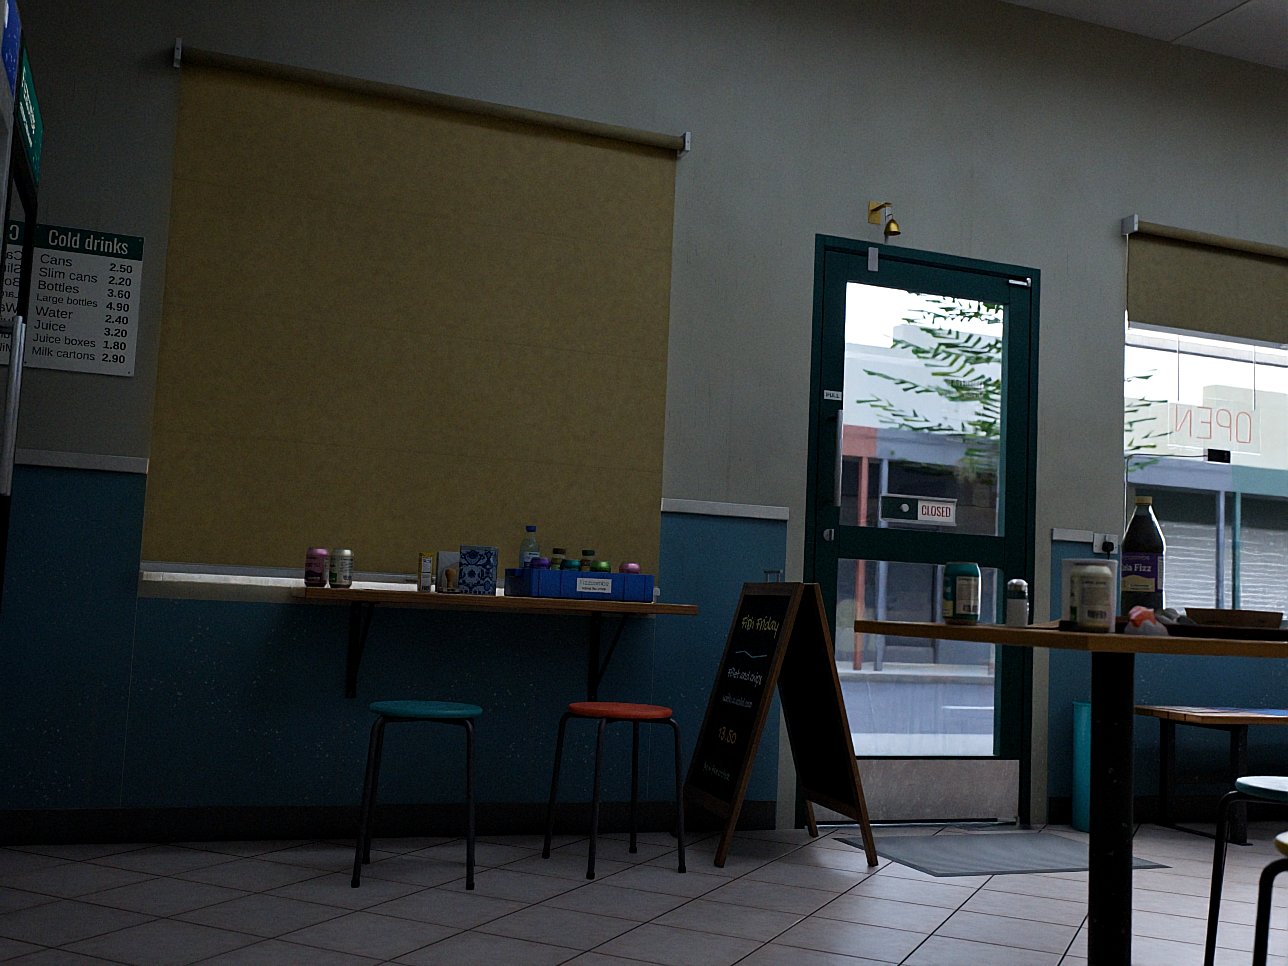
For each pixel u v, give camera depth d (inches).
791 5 185.22
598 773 140.68
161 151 153.35
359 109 161.56
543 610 166.07
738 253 179.50
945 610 94.23
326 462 156.91
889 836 172.87
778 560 178.43
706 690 173.30
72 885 125.62
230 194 155.24
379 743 141.91
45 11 149.89
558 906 126.20
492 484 164.04
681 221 176.75
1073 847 171.28
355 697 156.68
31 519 145.68
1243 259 211.16
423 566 154.16
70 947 104.81
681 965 107.71
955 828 183.31
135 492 149.74
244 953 105.31
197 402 152.19
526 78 170.22
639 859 150.87
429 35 165.95
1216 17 200.47
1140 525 109.03
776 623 156.38
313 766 154.67
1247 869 162.74
